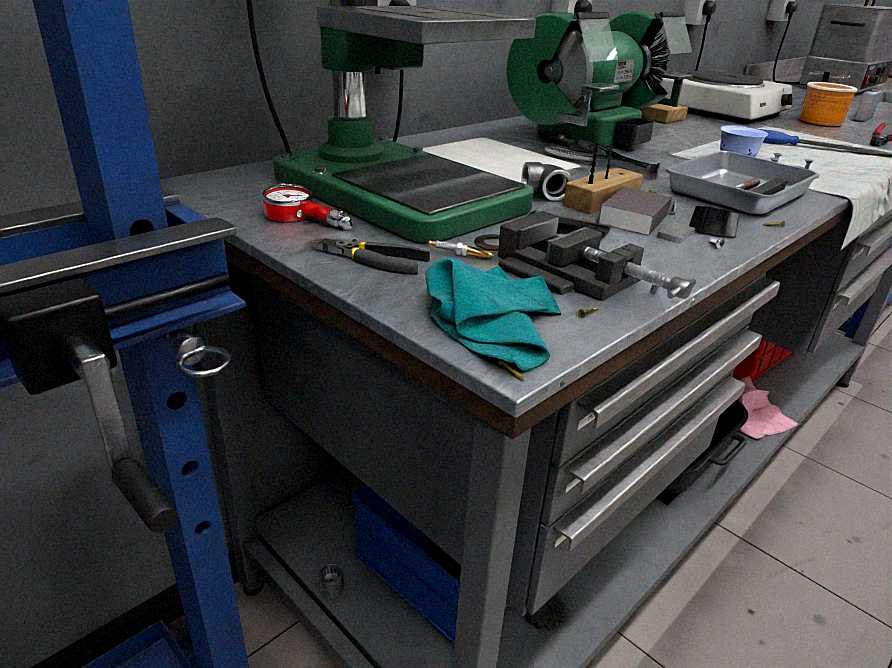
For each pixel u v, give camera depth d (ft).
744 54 7.032
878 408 6.842
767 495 5.607
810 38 8.216
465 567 2.272
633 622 4.450
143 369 2.195
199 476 2.529
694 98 5.052
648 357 2.395
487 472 1.994
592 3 4.843
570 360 1.826
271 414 4.175
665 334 2.208
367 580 3.983
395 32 2.274
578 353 1.861
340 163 3.053
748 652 4.291
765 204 2.959
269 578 4.028
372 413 3.044
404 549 3.620
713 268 2.449
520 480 2.062
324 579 3.876
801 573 4.889
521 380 1.726
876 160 4.086
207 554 2.725
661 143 4.192
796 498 5.592
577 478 2.255
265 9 3.108
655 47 4.152
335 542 4.228
